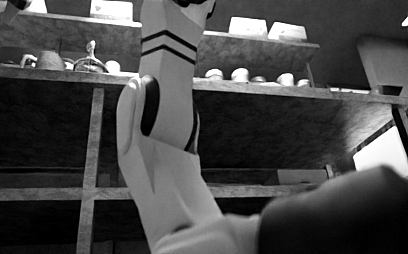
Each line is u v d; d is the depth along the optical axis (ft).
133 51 6.679
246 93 3.650
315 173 4.205
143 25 2.377
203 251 1.119
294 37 7.213
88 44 4.062
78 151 4.558
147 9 2.314
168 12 2.206
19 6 2.328
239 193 3.170
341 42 14.622
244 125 4.324
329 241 0.852
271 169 5.979
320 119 4.374
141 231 4.158
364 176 0.912
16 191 2.681
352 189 0.899
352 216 0.842
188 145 2.208
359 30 14.024
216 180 5.718
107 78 3.282
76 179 5.068
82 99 3.455
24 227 3.464
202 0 2.486
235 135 4.564
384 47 14.215
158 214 1.683
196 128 2.284
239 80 6.356
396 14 13.361
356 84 17.825
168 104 2.033
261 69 15.879
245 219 1.182
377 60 13.686
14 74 3.051
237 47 6.866
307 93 3.865
